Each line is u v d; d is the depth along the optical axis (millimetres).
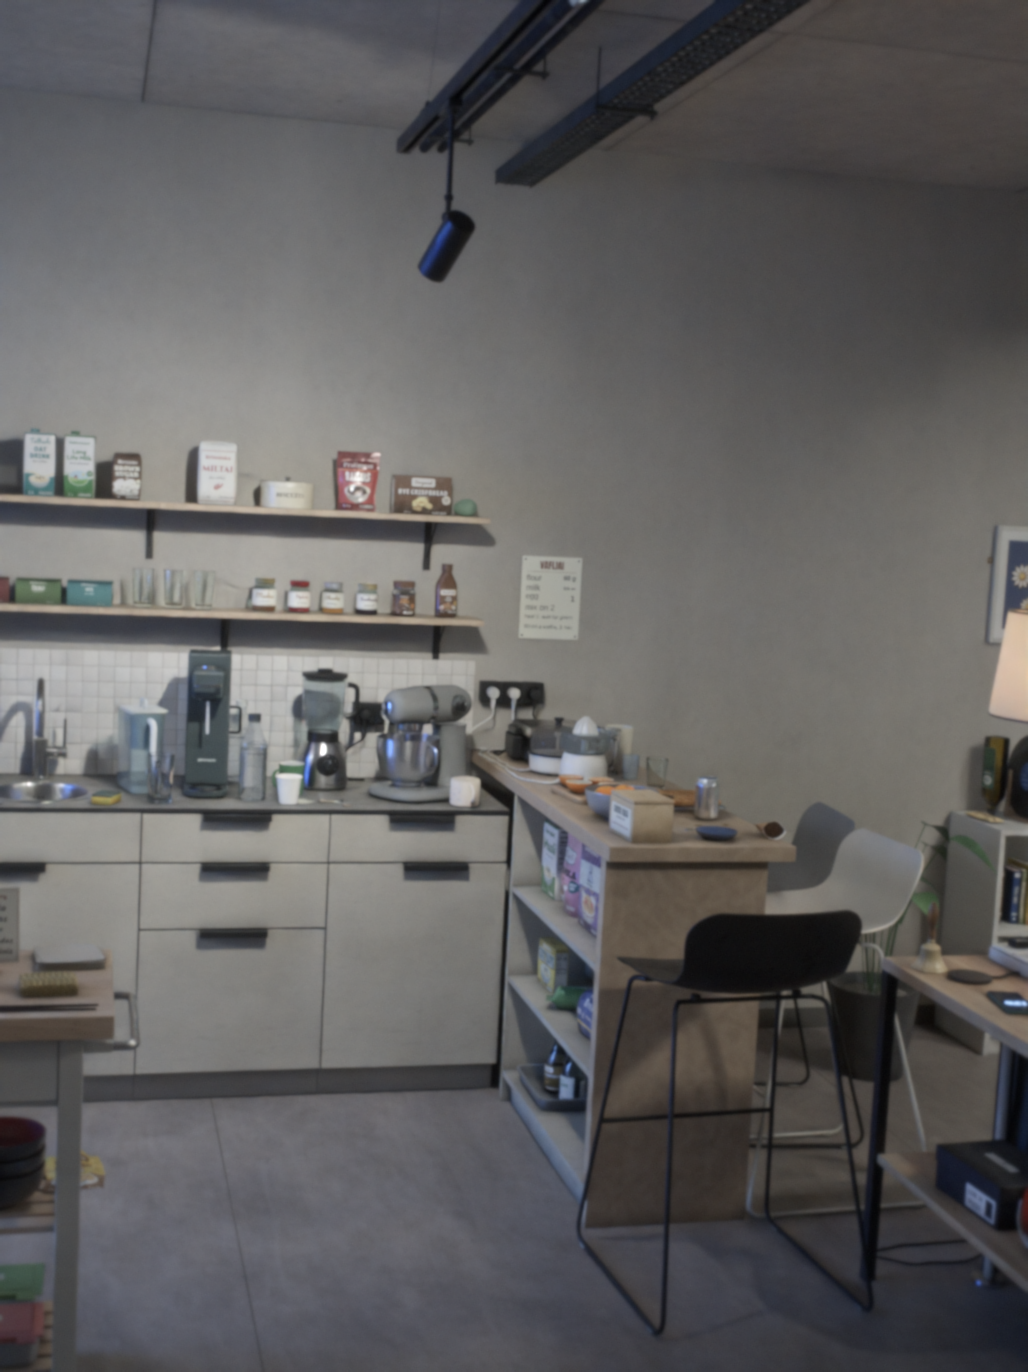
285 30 4377
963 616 6155
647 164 5691
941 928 6279
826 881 4948
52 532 5378
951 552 6114
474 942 5251
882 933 5630
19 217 5248
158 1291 3915
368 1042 5208
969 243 5994
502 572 5735
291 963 5123
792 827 6092
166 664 5501
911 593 6096
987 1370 3743
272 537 5542
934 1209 3837
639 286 5733
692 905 4339
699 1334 3841
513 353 5658
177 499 5457
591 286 5694
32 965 3372
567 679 5832
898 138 5262
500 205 5592
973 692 6199
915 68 4442
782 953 3860
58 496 5370
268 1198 4460
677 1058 4378
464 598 5715
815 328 5896
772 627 5986
